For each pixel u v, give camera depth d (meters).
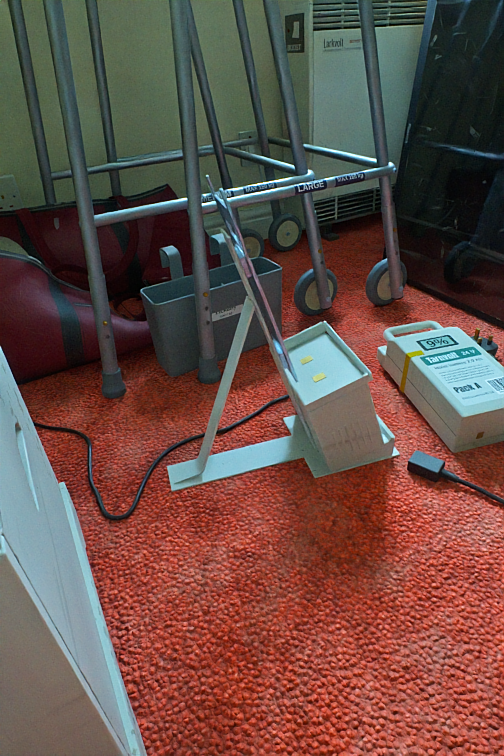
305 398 0.591
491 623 0.475
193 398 0.810
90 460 0.693
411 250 1.088
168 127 1.185
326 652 0.462
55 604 0.264
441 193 0.984
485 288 0.944
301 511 0.602
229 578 0.532
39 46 0.991
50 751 0.271
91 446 0.719
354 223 1.524
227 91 1.211
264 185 0.791
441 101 0.937
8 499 0.237
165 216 1.081
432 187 1.000
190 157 0.665
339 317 1.015
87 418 0.782
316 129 1.209
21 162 1.073
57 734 0.267
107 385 0.809
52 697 0.249
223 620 0.493
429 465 0.628
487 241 0.917
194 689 0.442
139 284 1.161
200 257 0.735
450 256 0.999
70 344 0.829
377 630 0.476
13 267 0.794
